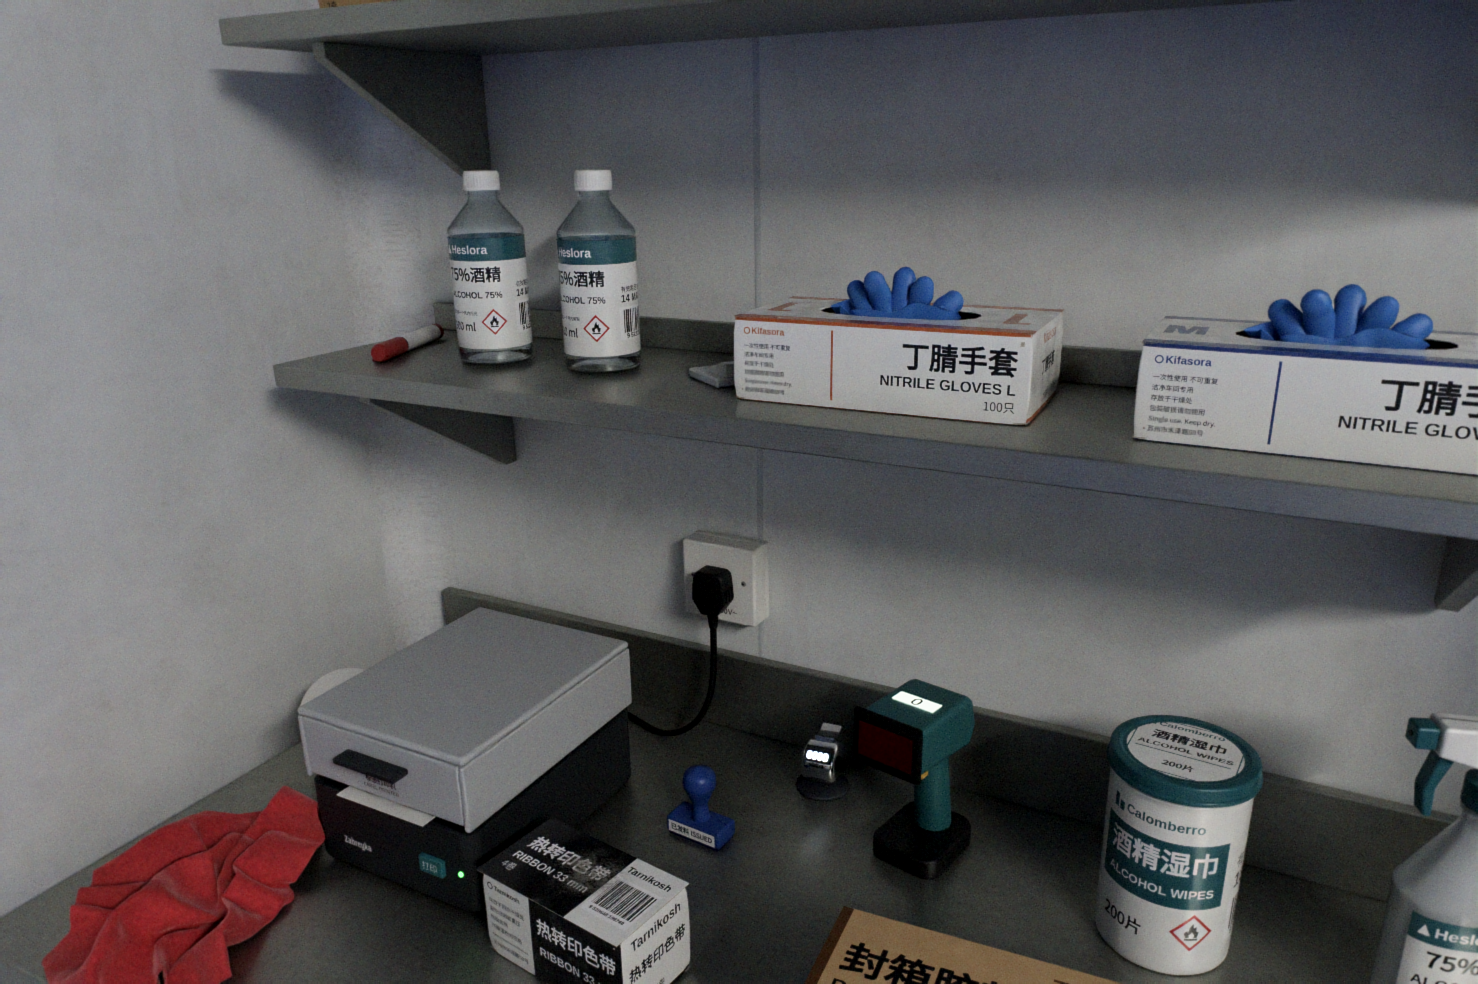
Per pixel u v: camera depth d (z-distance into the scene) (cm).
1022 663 101.7
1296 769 92.4
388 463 129.9
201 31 101.5
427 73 104.2
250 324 110.6
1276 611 89.4
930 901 91.2
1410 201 76.8
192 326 104.9
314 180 115.1
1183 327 76.1
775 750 114.2
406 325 125.9
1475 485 62.6
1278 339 73.2
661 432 84.5
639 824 102.2
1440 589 80.9
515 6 79.5
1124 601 95.3
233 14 104.2
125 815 105.8
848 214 97.0
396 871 92.9
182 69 100.4
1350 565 85.6
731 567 110.4
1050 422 78.1
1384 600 85.2
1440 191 75.8
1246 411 69.2
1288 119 78.8
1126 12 81.8
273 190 110.8
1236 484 65.3
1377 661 86.8
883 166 94.2
